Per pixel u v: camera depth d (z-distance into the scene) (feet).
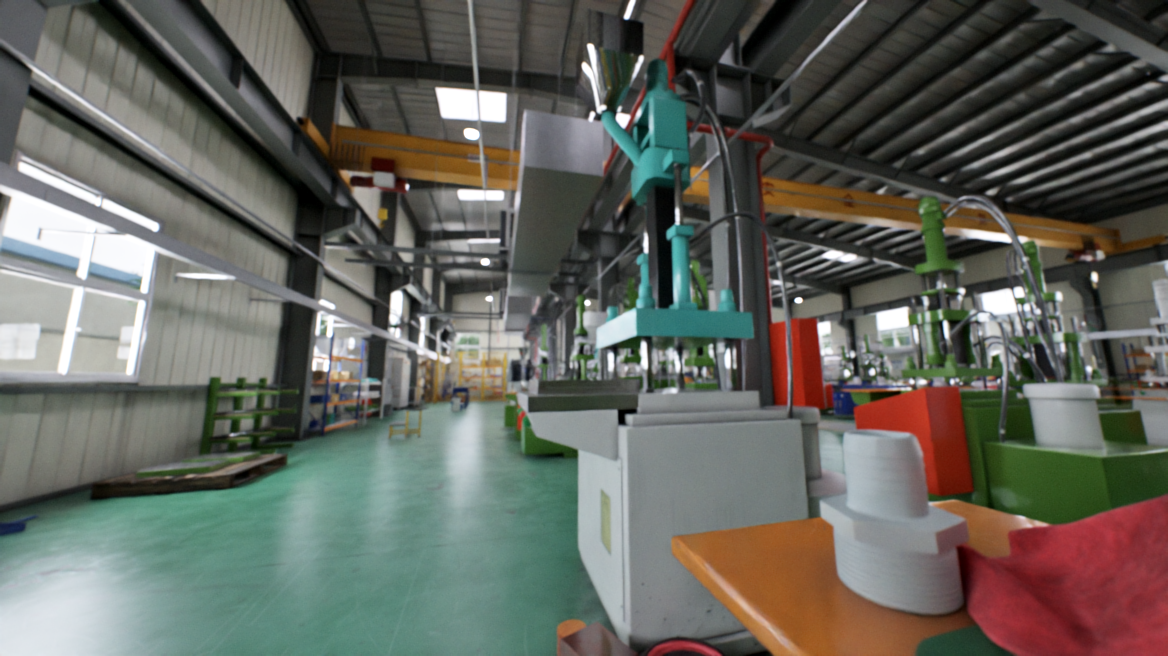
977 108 32.876
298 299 21.385
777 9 13.938
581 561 7.224
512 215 26.520
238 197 19.453
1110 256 44.165
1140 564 0.494
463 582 6.519
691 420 5.227
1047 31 25.935
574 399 5.043
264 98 17.773
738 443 5.219
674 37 12.800
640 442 4.858
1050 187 42.444
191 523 9.451
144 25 14.133
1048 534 0.631
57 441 11.776
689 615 4.700
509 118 36.878
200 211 17.044
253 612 5.734
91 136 12.466
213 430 16.997
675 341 6.359
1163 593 0.435
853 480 0.620
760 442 5.311
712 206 14.047
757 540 0.782
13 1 9.088
